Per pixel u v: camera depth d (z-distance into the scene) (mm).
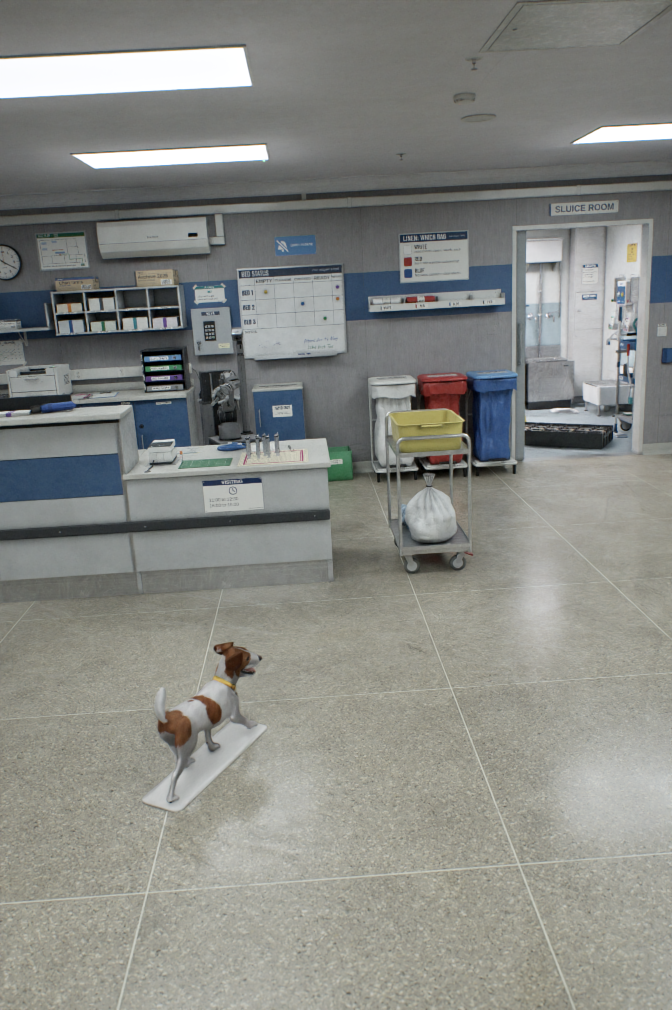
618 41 3268
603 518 5796
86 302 6894
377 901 2320
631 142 5912
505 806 2704
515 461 7212
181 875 2468
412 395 7019
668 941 2125
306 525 4730
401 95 4019
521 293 7344
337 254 7134
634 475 6957
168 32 2858
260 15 2735
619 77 3900
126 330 6939
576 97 4291
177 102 3902
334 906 2310
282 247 7094
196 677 3738
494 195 7021
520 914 2243
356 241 7112
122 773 3015
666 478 6800
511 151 6018
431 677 3613
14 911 2360
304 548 4767
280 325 7259
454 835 2577
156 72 3331
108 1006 2025
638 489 6508
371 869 2448
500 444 7201
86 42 2917
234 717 3074
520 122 4901
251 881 2426
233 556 4761
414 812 2700
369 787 2848
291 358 7356
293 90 3795
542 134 5364
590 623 4076
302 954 2150
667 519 5690
